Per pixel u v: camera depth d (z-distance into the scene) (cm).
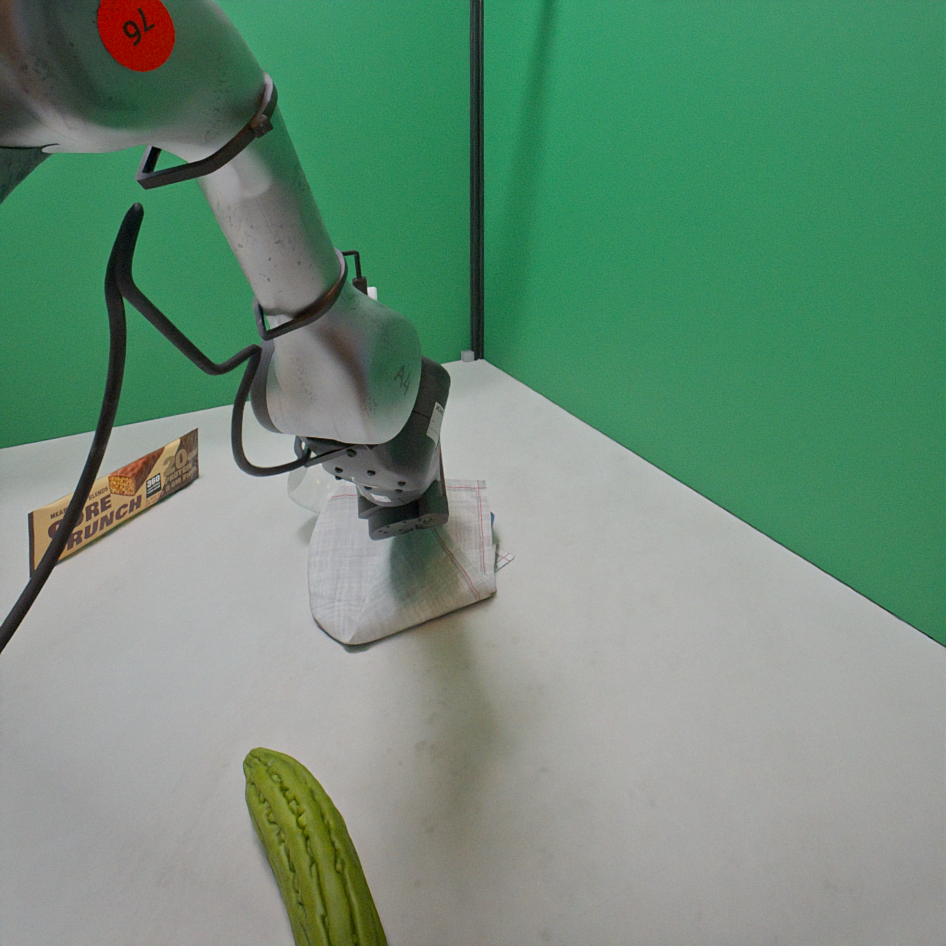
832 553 58.2
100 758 40.5
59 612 53.4
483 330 119.1
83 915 32.2
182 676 46.9
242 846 35.4
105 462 79.2
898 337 52.7
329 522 59.2
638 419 81.4
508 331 111.0
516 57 107.3
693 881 33.7
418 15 112.6
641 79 80.0
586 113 90.2
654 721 43.3
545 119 99.6
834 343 57.7
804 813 37.2
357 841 35.7
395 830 36.2
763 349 64.5
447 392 40.7
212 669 47.5
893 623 52.4
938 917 32.2
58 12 15.2
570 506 69.6
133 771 39.7
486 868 34.3
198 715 43.6
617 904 32.7
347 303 31.0
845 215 56.6
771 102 63.2
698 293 72.1
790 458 61.9
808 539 60.3
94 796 38.1
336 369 30.4
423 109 113.6
